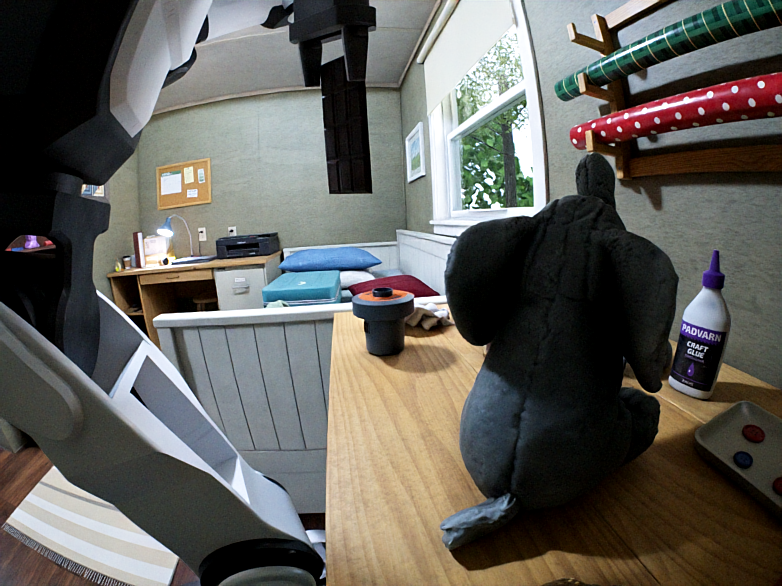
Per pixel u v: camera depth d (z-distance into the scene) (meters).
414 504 0.198
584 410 0.153
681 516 0.121
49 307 0.142
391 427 0.298
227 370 0.743
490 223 0.209
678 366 0.273
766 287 0.229
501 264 0.197
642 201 0.468
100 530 0.581
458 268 0.197
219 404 0.757
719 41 0.175
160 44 0.177
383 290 0.491
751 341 0.253
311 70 0.330
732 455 0.144
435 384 0.379
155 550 0.600
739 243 0.274
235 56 1.681
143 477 0.168
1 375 0.094
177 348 0.714
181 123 2.280
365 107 0.317
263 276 2.085
